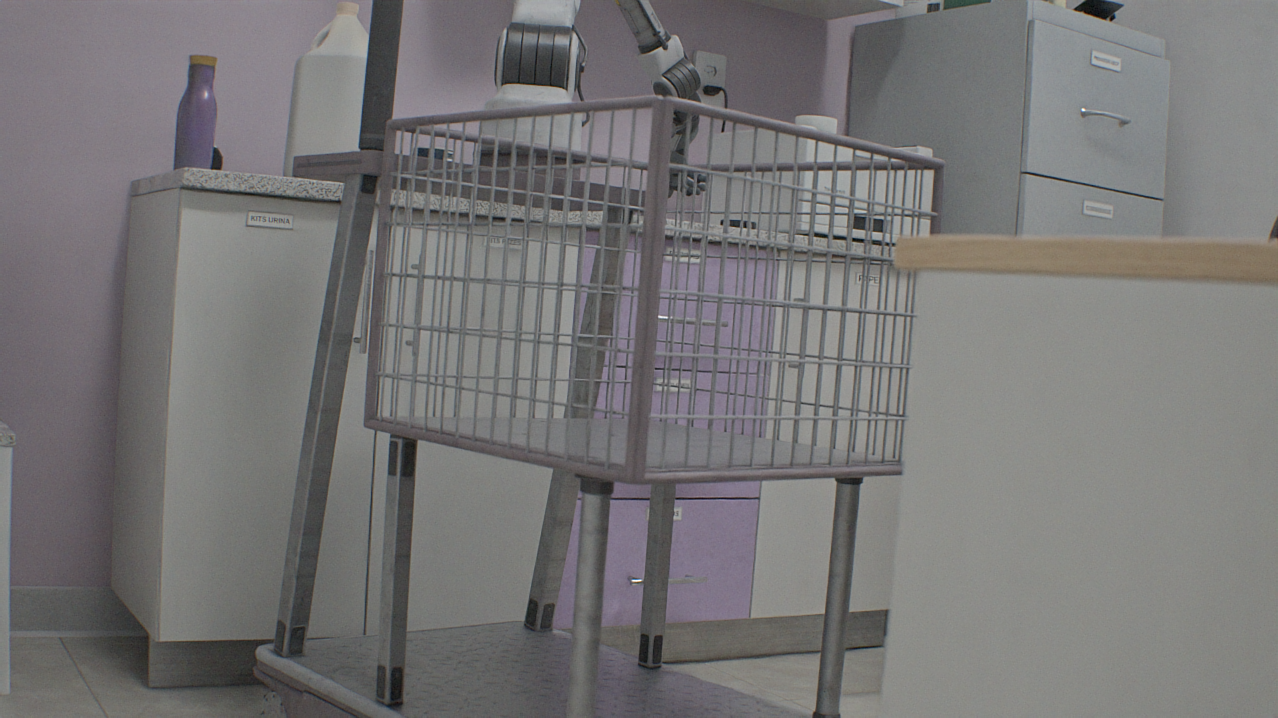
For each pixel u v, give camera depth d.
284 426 2.330
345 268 1.922
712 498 2.957
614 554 2.683
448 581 2.508
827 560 2.952
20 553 2.506
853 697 2.664
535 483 2.585
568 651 2.222
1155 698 0.839
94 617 2.582
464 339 1.712
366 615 2.432
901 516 1.048
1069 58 2.973
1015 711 0.939
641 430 1.492
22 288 2.477
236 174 2.234
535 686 1.997
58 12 2.466
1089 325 0.902
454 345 2.482
